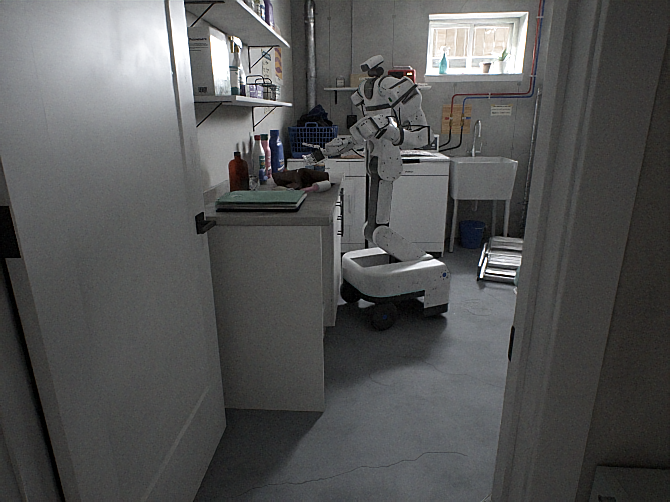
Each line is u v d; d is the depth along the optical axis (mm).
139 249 1139
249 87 1993
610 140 487
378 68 2413
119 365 1051
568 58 519
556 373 578
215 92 1648
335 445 1766
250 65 2710
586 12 481
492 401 2025
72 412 870
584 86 486
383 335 2640
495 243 3910
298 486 1573
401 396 2068
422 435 1816
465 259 3994
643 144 486
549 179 562
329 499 1519
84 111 909
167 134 1294
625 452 624
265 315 1842
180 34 1358
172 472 1336
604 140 488
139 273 1141
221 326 1873
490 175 3915
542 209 575
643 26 452
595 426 615
